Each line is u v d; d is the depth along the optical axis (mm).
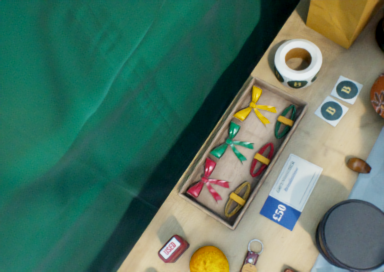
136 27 672
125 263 797
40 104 546
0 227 634
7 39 450
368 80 841
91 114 662
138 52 704
